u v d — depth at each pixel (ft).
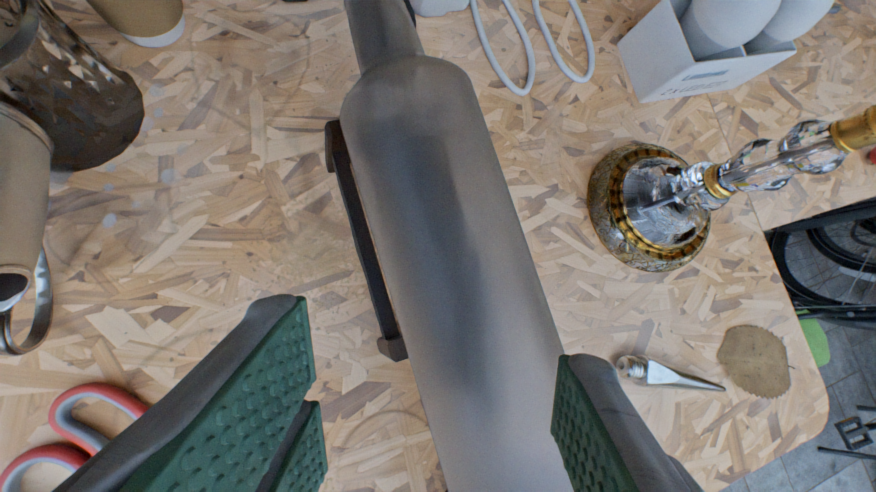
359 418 0.856
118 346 0.775
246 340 0.261
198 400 0.208
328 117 0.977
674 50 1.093
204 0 0.959
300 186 0.926
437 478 0.871
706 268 1.175
